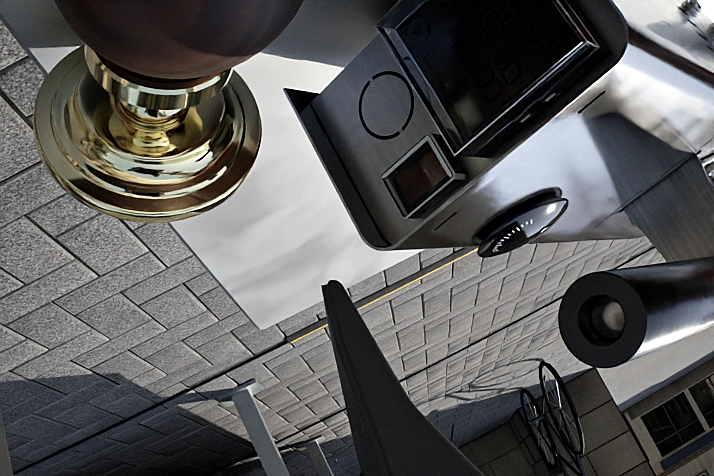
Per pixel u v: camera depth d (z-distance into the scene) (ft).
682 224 1.075
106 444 8.678
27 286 4.878
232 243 1.332
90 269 5.104
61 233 4.562
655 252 13.813
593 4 0.723
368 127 0.886
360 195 0.896
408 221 0.855
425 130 0.841
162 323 6.389
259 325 1.748
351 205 0.873
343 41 0.978
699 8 1.080
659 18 0.818
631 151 0.914
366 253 1.660
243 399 9.040
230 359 7.994
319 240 1.488
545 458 22.861
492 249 0.940
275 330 7.831
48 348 5.848
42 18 0.717
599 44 0.695
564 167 0.853
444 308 10.105
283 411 11.079
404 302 9.058
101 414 7.704
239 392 9.029
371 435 0.351
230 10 0.525
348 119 0.903
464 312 10.800
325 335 8.739
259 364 8.580
